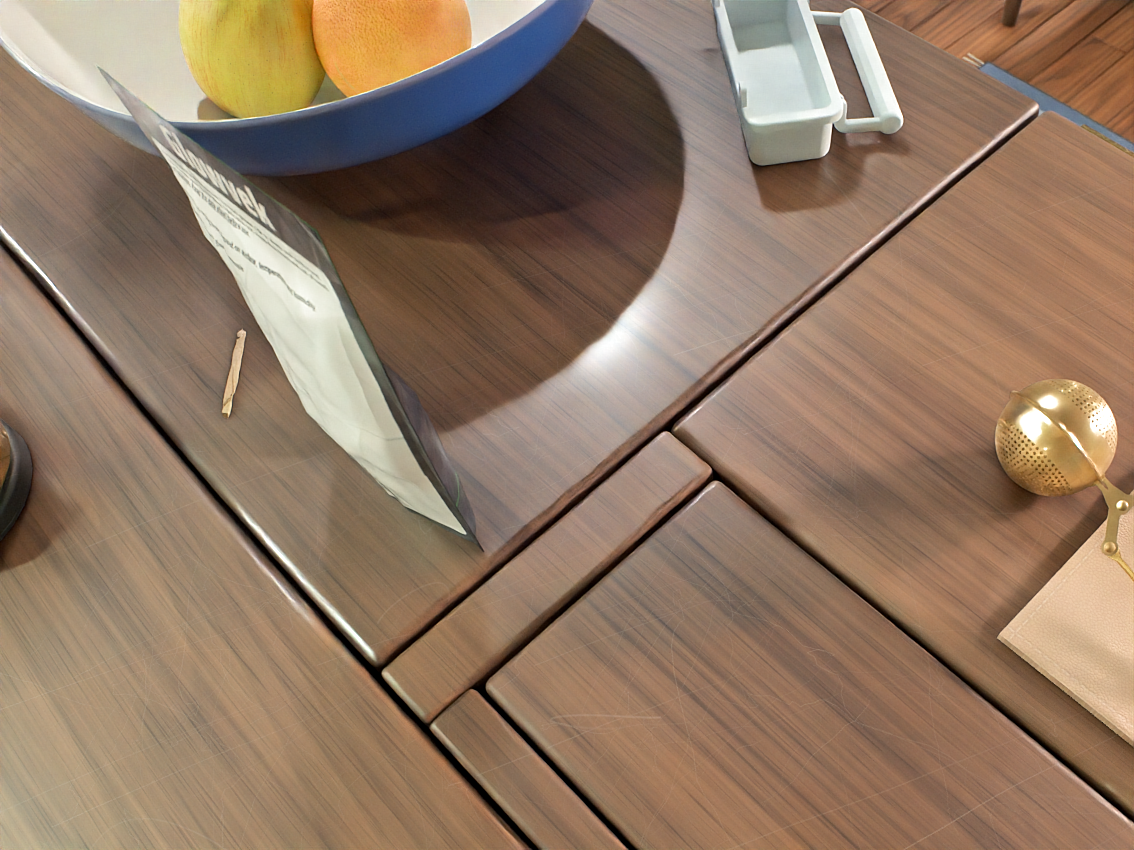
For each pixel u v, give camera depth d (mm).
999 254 443
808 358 424
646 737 355
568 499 401
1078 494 389
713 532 390
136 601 390
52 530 407
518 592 383
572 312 441
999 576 376
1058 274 437
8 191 499
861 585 379
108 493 413
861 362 421
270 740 362
